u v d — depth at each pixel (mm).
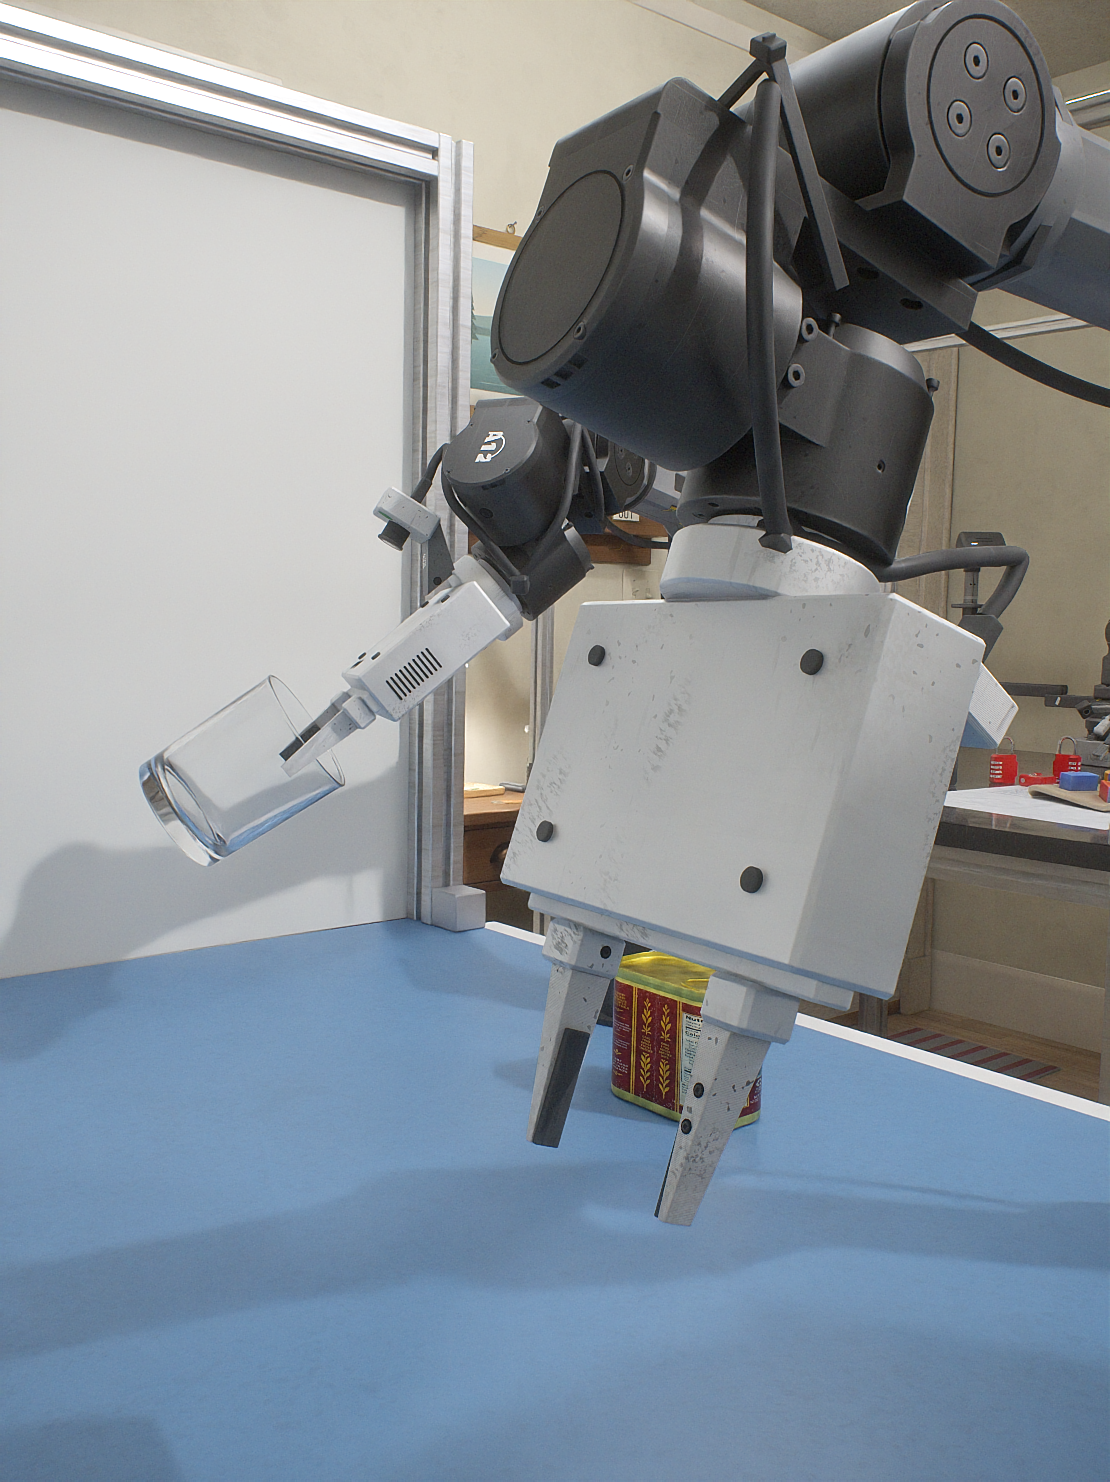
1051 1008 3929
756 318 301
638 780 358
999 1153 775
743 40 3376
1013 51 348
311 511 1240
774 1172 742
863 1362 553
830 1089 875
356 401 1261
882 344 347
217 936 1215
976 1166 756
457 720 1315
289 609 1234
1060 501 3858
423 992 1080
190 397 1158
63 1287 601
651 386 317
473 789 2932
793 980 308
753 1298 603
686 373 317
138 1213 676
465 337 1284
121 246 1110
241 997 1056
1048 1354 563
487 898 3095
